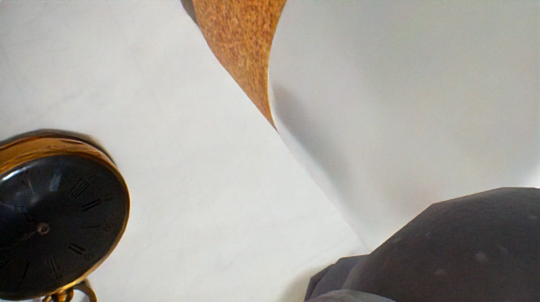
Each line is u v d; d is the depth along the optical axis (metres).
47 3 0.323
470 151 0.239
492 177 0.235
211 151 0.372
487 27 0.249
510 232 0.072
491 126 0.238
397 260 0.074
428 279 0.071
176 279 0.392
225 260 0.397
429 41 0.254
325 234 0.411
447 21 0.254
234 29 0.303
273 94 0.291
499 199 0.075
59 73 0.335
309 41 0.276
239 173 0.381
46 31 0.327
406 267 0.073
